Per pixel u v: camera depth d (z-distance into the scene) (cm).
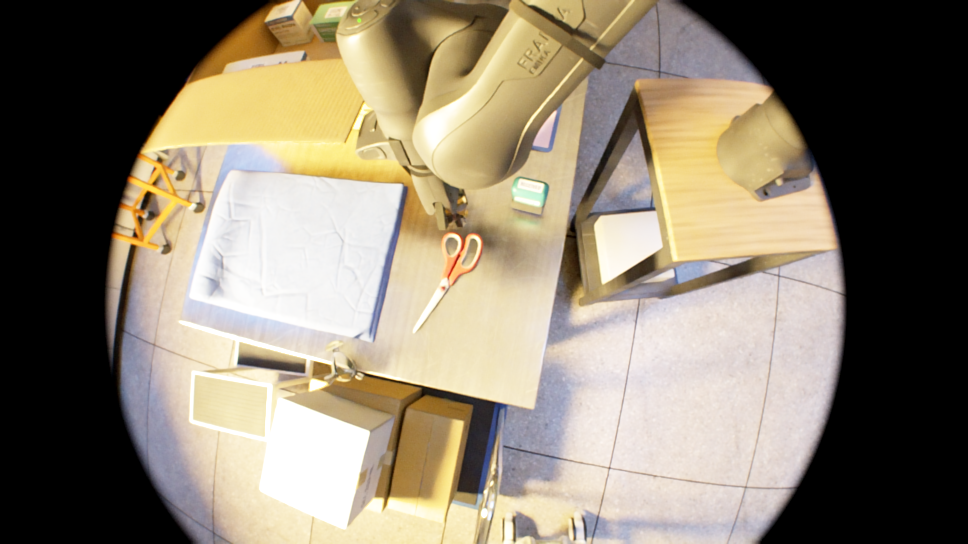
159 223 155.5
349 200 62.1
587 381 139.2
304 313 60.9
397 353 58.2
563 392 139.9
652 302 139.1
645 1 14.1
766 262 71.7
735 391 130.6
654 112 58.1
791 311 130.4
